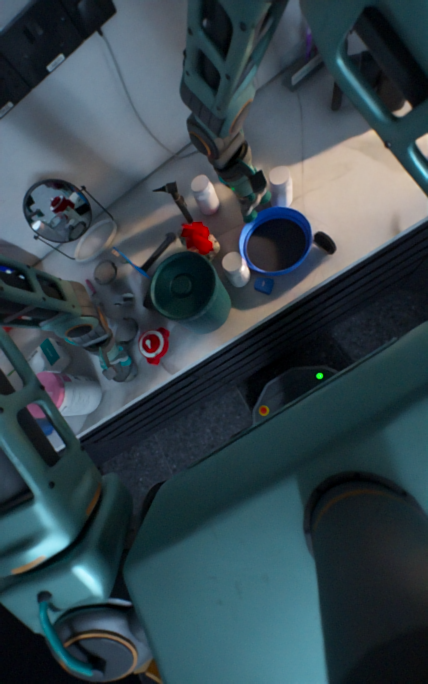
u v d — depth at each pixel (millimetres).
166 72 681
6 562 211
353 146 708
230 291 735
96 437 1013
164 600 187
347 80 170
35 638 1058
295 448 189
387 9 127
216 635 174
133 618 224
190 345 741
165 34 621
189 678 174
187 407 1409
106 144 753
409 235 752
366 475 165
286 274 699
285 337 1104
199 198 731
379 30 146
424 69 136
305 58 797
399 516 114
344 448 173
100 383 802
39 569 218
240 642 170
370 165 687
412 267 1125
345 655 68
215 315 637
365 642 65
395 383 181
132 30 591
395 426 167
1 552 214
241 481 194
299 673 159
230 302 712
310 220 706
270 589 170
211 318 633
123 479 1752
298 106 776
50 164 730
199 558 185
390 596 72
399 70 155
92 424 785
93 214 910
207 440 1642
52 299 367
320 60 762
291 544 171
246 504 184
